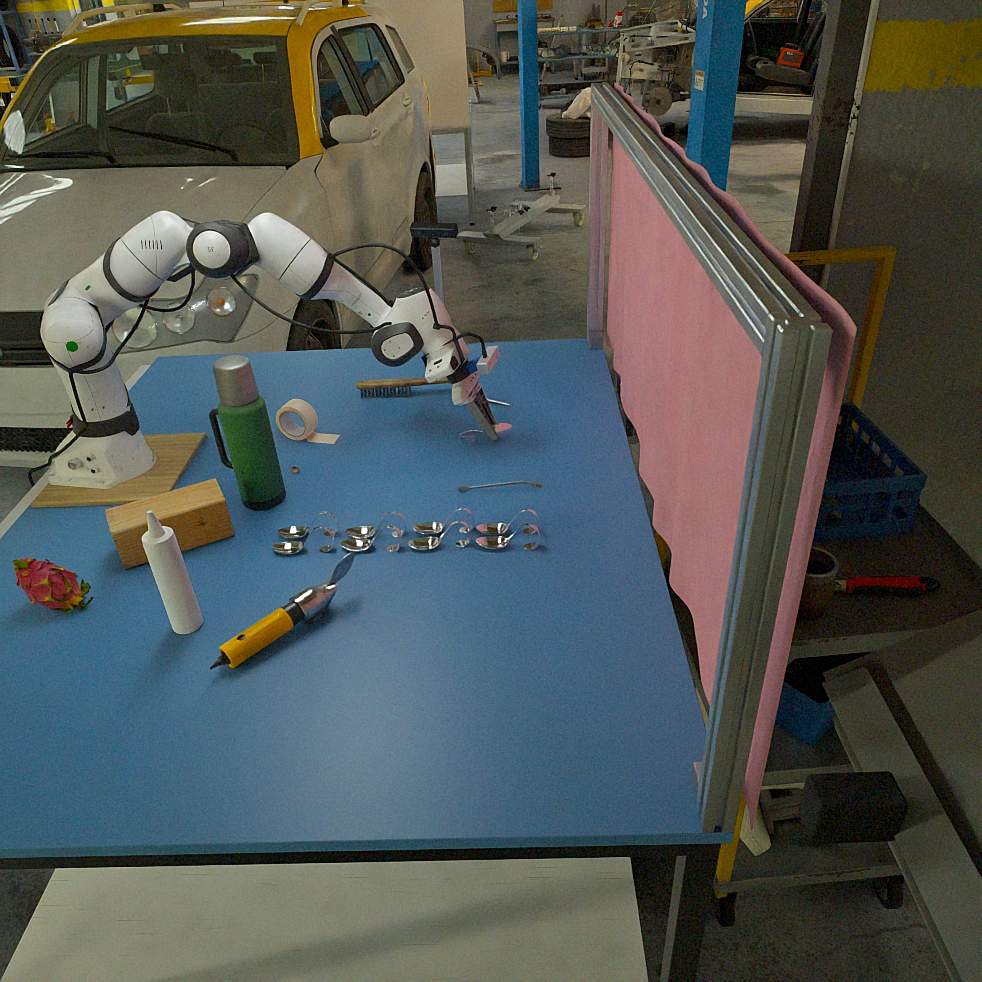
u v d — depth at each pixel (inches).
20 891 73.57
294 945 59.13
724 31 124.83
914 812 29.32
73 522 64.31
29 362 108.32
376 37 186.89
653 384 59.94
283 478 68.35
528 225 251.05
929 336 72.98
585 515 61.62
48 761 44.50
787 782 57.05
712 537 44.13
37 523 64.45
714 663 43.89
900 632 49.60
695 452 47.34
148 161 134.40
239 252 60.82
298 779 42.69
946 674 33.27
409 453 70.82
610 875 62.44
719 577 41.91
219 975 57.62
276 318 119.60
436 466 68.75
